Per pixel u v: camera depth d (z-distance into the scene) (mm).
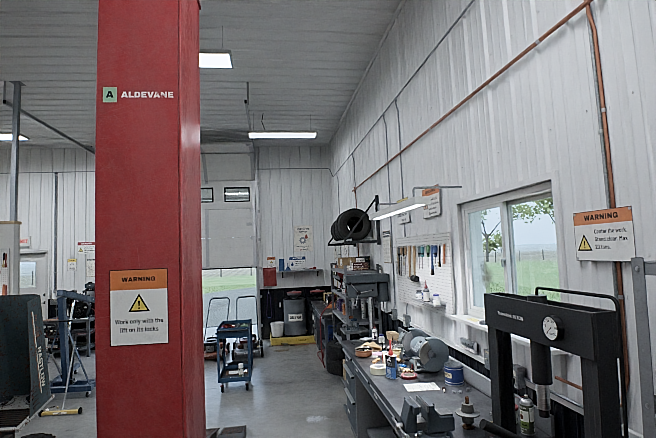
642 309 932
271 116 7152
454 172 2921
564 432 1816
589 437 1236
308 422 4247
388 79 4452
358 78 5658
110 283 1033
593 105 1624
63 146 8232
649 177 1387
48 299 7958
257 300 8535
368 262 5394
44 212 8098
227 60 4161
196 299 1238
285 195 8828
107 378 1014
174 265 1060
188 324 1110
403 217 4029
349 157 6732
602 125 1576
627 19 1446
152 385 1028
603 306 1608
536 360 1505
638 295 942
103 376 1013
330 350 5568
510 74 2172
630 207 1446
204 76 5418
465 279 2819
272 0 3830
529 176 2060
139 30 1096
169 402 1030
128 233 1050
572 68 1711
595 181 1633
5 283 4964
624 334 1495
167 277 1054
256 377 5884
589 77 1638
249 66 5193
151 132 1079
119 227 1048
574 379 1773
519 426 2007
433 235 3244
